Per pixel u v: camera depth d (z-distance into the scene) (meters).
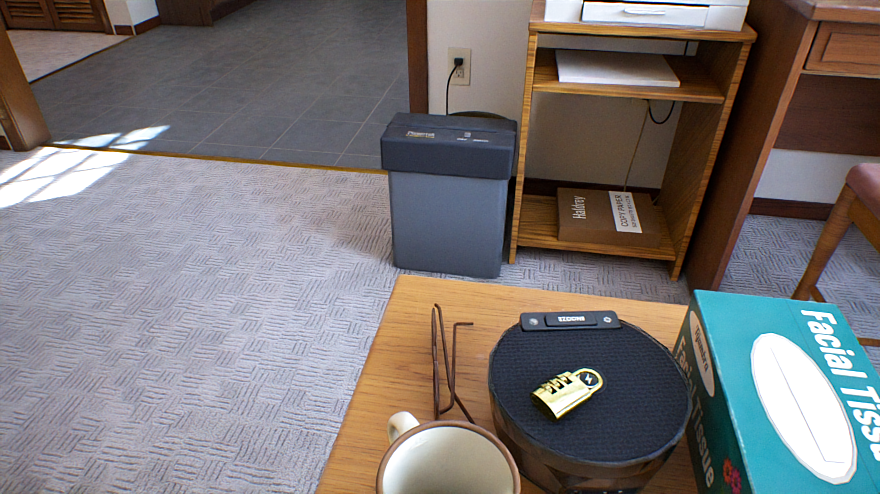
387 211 1.796
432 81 1.721
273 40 3.407
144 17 3.589
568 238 1.518
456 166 1.322
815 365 0.407
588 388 0.423
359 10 4.035
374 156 2.116
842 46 0.963
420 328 0.566
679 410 0.406
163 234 1.691
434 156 1.317
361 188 1.918
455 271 1.519
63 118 2.431
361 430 0.467
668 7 1.105
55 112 2.488
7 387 1.207
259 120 2.399
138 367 1.256
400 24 3.707
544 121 1.733
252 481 1.029
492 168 1.308
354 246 1.639
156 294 1.463
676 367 0.440
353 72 2.910
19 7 3.585
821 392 0.387
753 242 1.655
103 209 1.810
